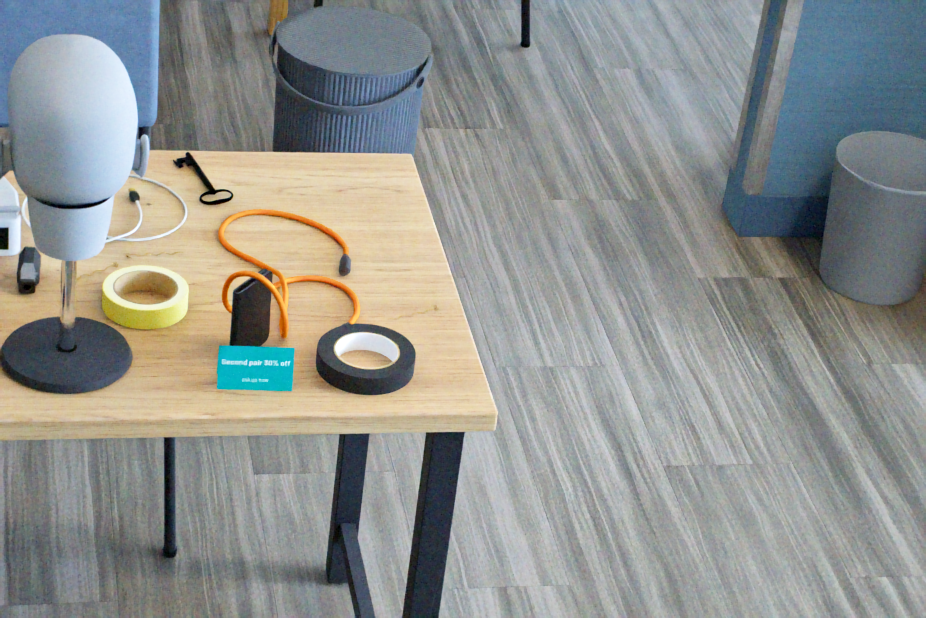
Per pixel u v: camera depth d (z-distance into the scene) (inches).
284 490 146.46
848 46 174.66
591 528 146.71
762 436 158.18
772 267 178.90
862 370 167.19
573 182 187.39
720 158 194.16
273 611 136.04
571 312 169.55
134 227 115.31
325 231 116.94
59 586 135.89
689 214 184.89
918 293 177.96
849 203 172.02
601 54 209.61
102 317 107.77
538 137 193.70
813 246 182.60
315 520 144.11
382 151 174.90
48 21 135.95
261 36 204.54
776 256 180.50
